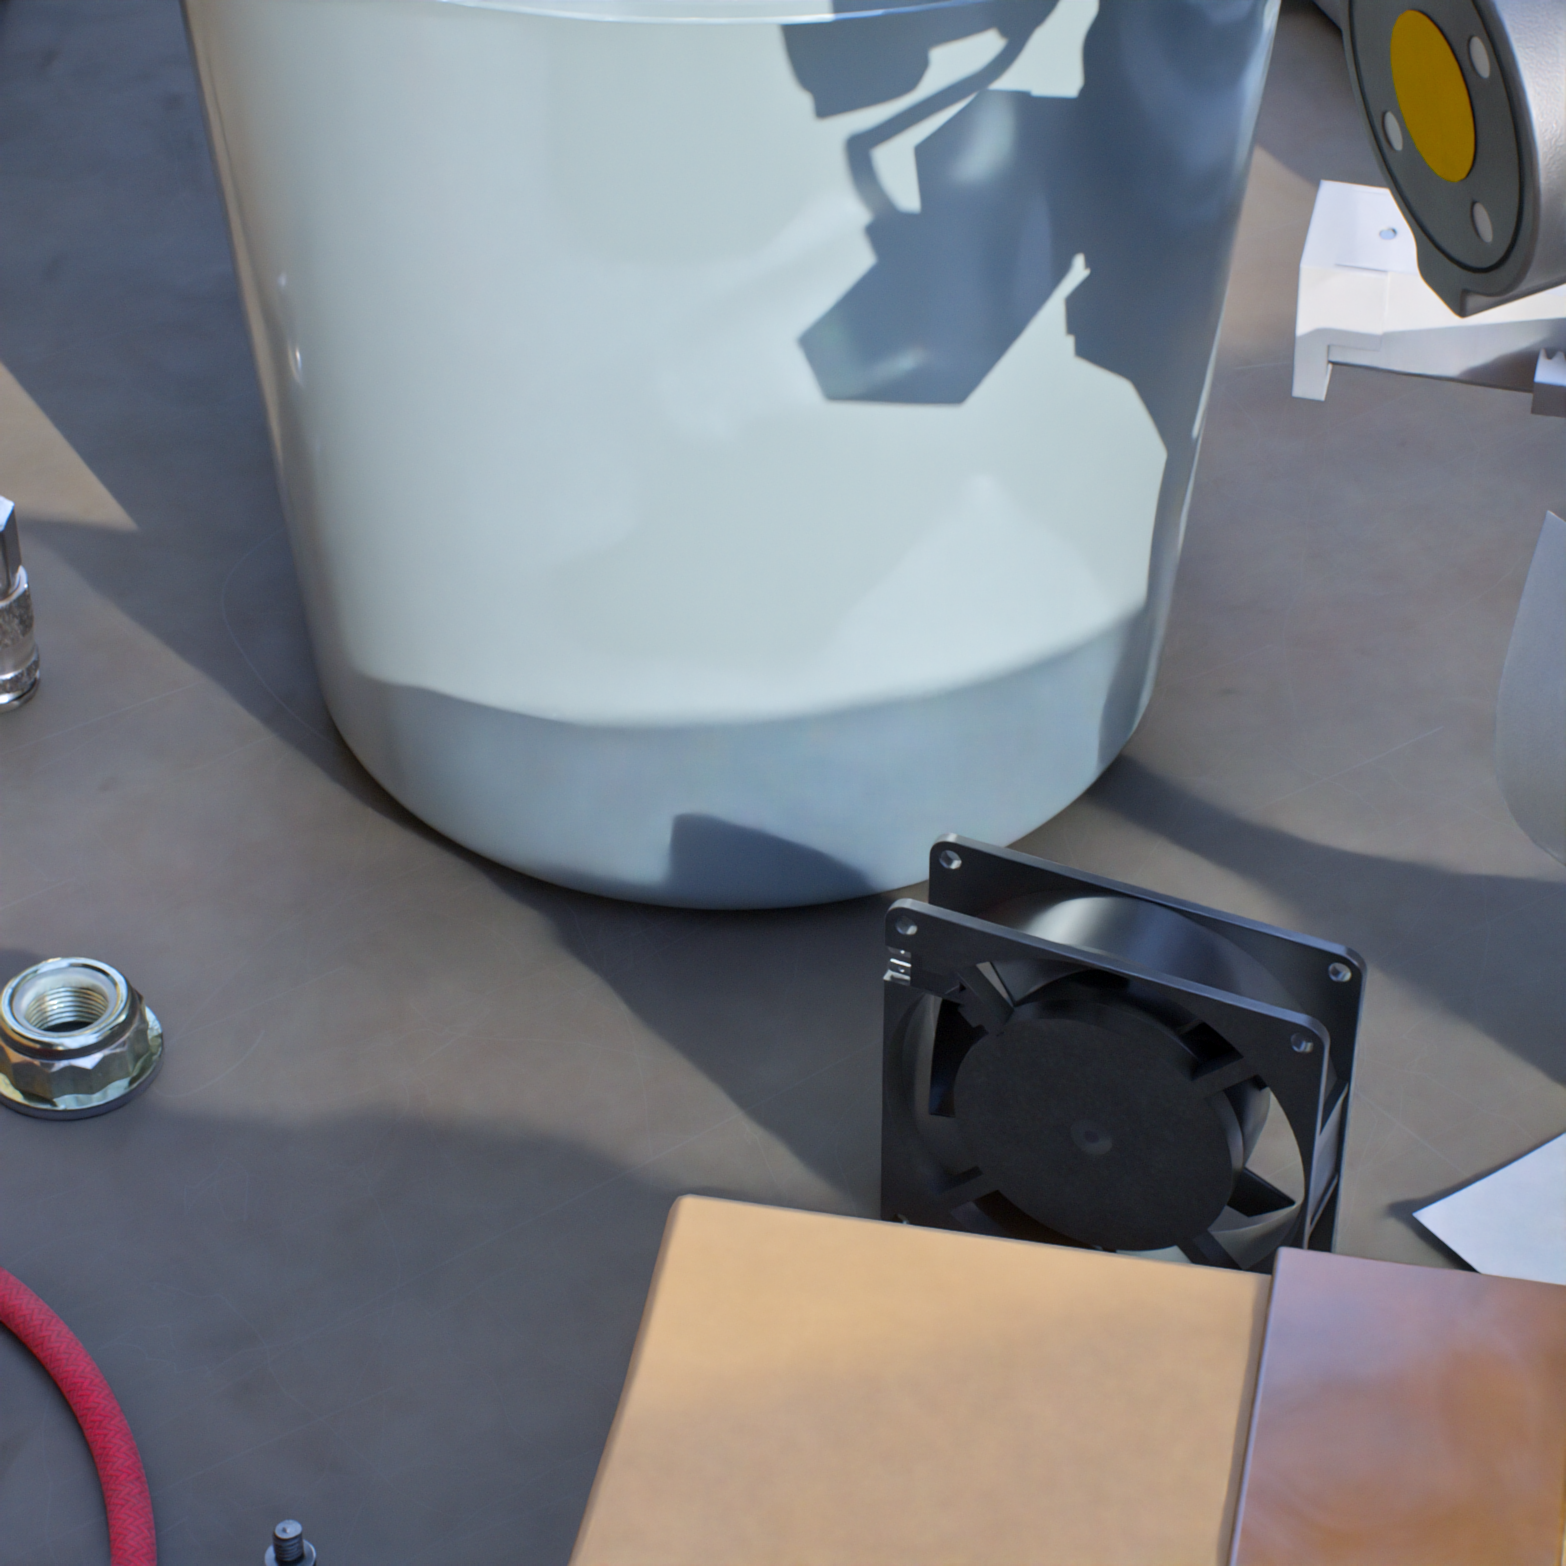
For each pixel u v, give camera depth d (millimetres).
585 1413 844
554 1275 874
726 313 833
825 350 842
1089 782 981
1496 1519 609
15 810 994
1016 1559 606
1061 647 934
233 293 1172
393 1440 838
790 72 794
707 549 877
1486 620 1051
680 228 819
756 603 887
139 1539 807
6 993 916
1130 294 874
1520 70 581
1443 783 1001
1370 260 702
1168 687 1030
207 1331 861
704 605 888
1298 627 1049
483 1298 869
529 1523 821
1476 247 615
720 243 821
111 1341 859
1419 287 701
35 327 1159
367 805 995
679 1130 908
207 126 897
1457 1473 616
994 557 898
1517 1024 934
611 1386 849
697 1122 910
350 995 942
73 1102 909
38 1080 908
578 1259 878
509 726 928
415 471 889
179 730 1018
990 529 892
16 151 1234
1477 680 1032
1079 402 883
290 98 842
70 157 1231
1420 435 1116
